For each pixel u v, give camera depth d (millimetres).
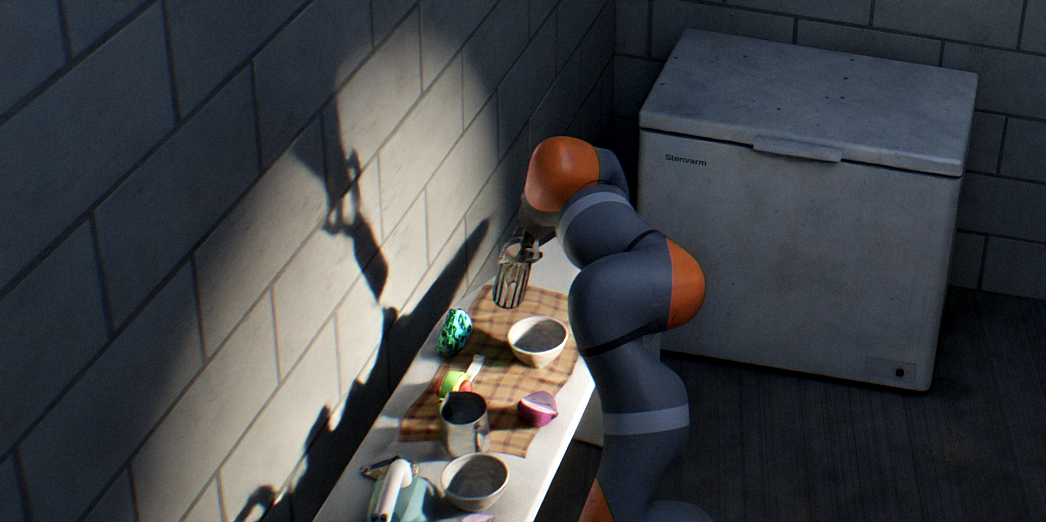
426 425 3215
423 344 3431
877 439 4627
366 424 3381
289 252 2864
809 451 4550
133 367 2382
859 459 4546
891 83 4725
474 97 3745
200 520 2679
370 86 3116
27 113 2024
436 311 3713
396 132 3290
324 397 3130
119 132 2245
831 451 4561
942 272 4574
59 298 2159
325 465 3189
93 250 2225
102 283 2263
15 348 2076
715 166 4479
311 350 3031
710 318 4721
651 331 2603
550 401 3249
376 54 3121
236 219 2639
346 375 3223
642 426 2544
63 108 2101
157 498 2519
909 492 4456
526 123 4204
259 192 2708
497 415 3263
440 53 3474
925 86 4734
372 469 3079
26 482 2149
